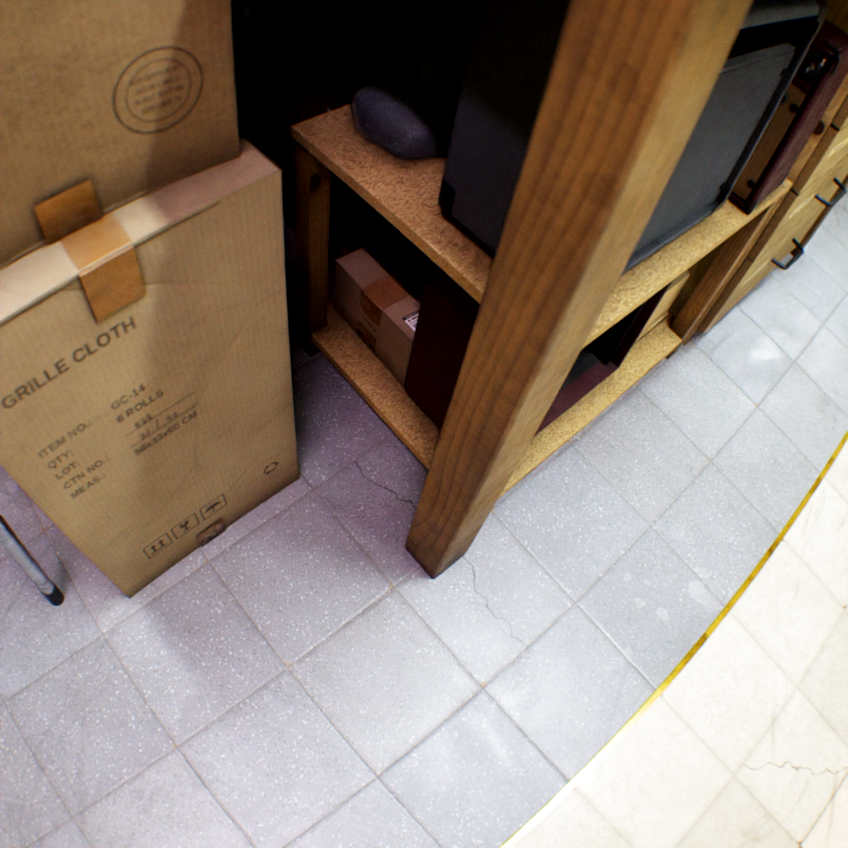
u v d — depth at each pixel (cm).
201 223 50.0
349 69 98.1
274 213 55.1
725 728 89.3
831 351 134.0
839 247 156.2
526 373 50.7
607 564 101.8
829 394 127.0
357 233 114.6
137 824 73.5
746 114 58.2
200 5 38.0
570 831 80.0
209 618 90.2
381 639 92.0
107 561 77.4
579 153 34.6
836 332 137.6
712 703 91.3
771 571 104.1
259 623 90.9
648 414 117.5
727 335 130.8
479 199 61.8
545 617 96.3
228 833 75.1
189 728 81.8
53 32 32.4
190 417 69.0
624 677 92.6
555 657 93.3
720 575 102.8
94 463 61.8
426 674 90.1
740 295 123.3
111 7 33.8
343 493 102.8
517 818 80.6
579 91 32.0
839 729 89.8
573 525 104.6
